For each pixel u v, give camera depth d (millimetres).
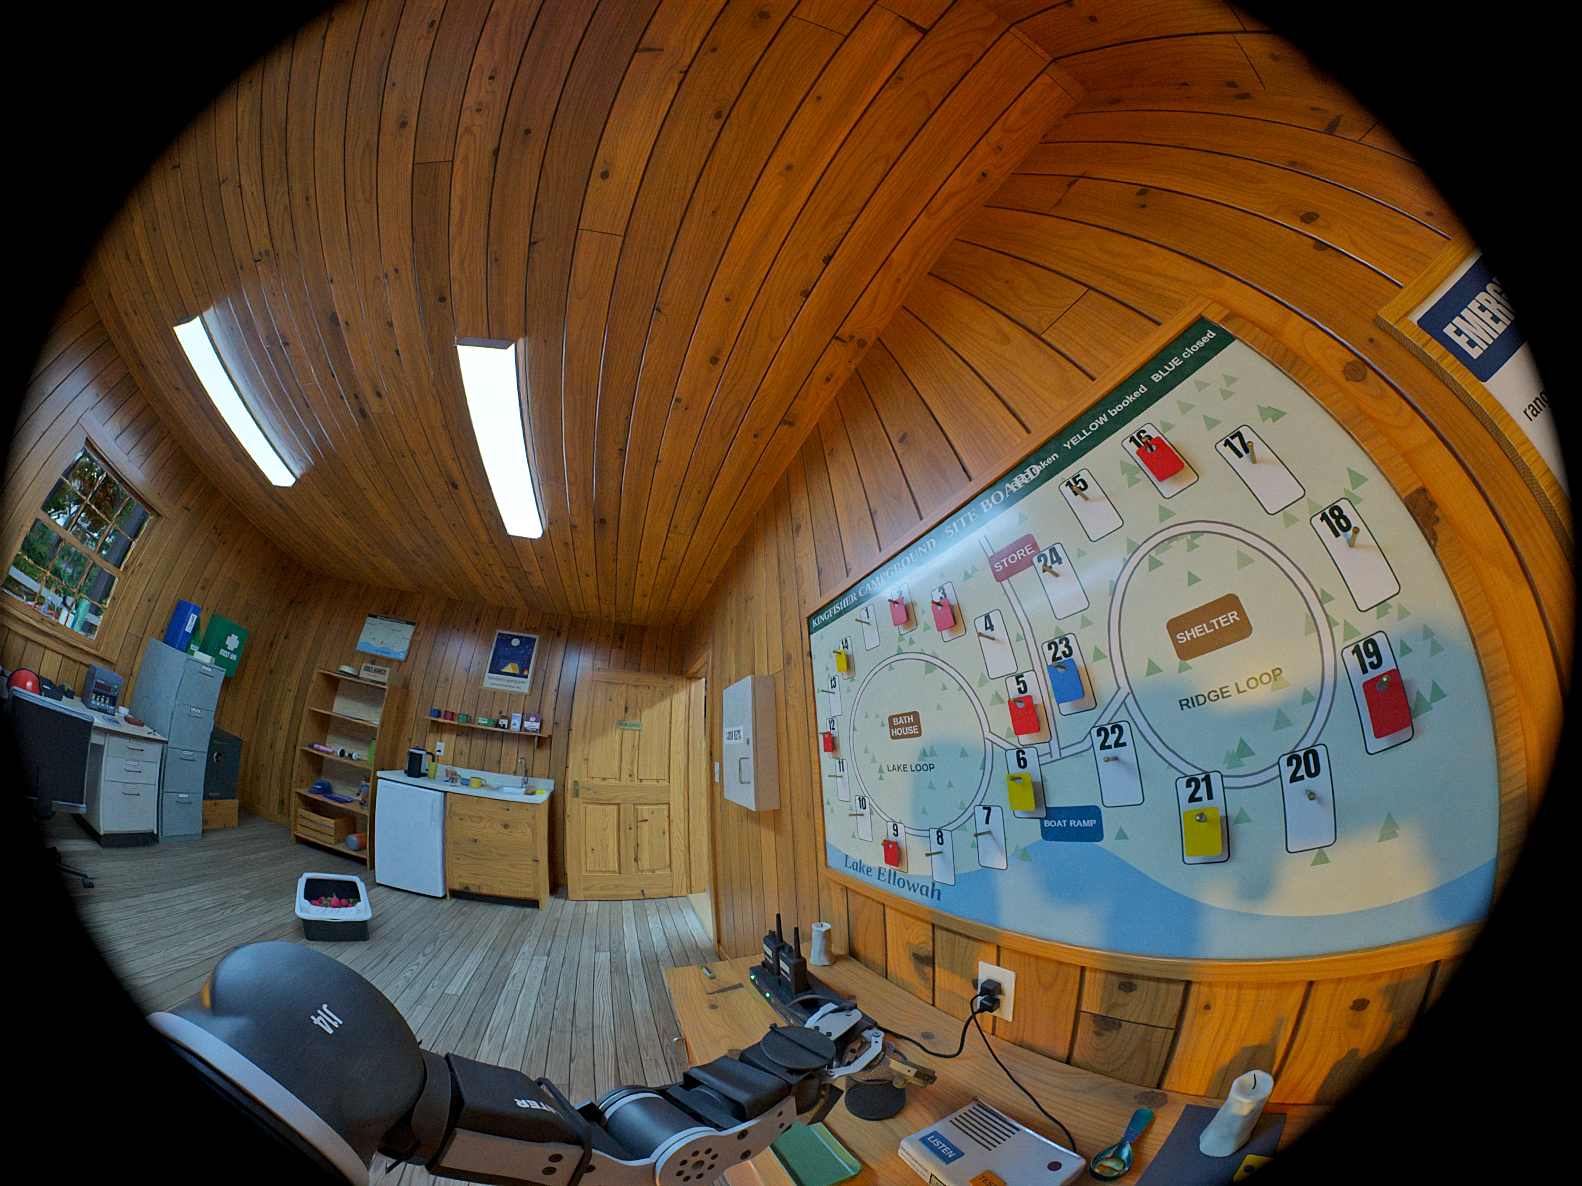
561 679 2667
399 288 449
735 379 1063
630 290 720
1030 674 406
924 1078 107
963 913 360
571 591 2491
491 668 2407
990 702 454
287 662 1358
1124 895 193
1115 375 298
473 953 733
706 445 1339
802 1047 124
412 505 1366
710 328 876
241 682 873
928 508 663
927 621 606
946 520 598
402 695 1862
